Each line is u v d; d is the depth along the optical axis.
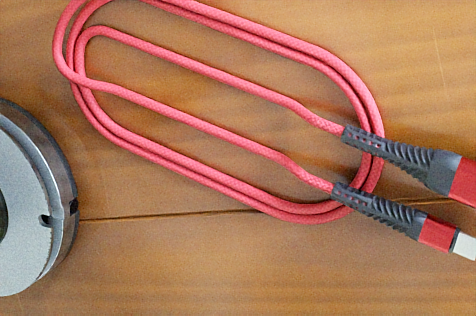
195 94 0.285
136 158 0.302
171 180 0.298
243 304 0.300
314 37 0.261
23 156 0.299
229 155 0.286
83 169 0.313
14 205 0.307
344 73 0.257
